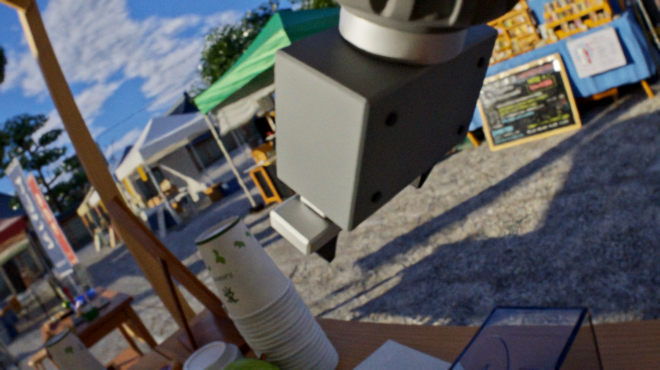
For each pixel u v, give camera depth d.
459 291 2.074
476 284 2.052
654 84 3.151
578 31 3.123
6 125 26.662
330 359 0.471
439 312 1.991
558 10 3.335
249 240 0.451
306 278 3.241
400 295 2.340
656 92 2.995
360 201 0.197
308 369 0.454
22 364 4.673
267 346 0.443
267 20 39.183
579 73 3.119
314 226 0.217
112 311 1.667
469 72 0.214
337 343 0.525
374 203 0.207
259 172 6.651
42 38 0.825
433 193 3.643
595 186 2.265
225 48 44.381
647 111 2.767
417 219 3.274
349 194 0.191
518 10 3.660
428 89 0.188
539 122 3.501
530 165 3.108
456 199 3.259
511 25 3.749
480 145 4.275
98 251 16.503
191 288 0.688
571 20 3.386
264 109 6.963
